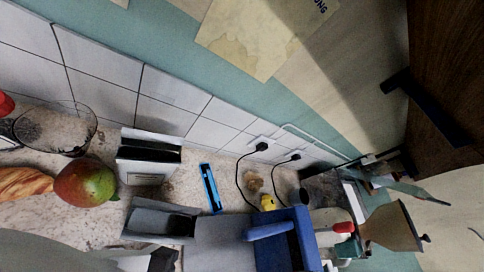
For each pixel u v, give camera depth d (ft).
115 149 1.117
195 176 1.524
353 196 2.742
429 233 2.763
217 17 0.639
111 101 0.923
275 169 2.576
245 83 1.021
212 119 1.266
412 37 0.651
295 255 1.073
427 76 0.733
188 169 1.509
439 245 2.563
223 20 0.655
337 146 2.299
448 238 2.494
